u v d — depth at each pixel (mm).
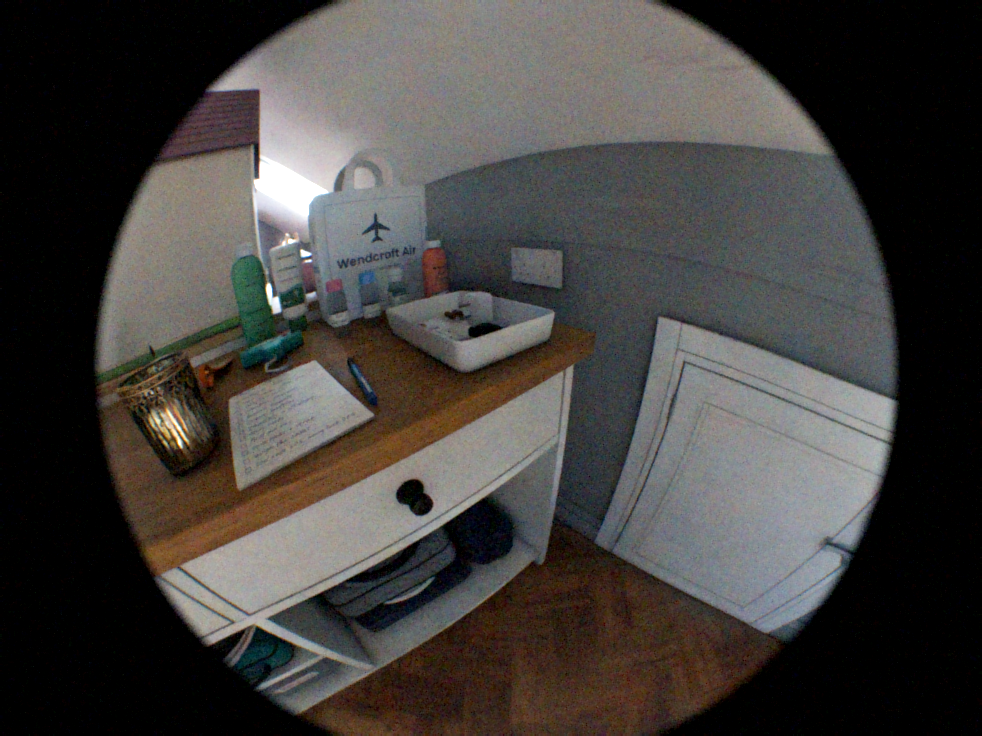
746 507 403
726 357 393
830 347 244
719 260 359
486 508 749
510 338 342
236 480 158
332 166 852
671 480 544
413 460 296
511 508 742
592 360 641
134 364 302
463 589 624
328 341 447
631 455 614
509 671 449
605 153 424
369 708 322
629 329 546
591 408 687
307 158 807
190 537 108
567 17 183
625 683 372
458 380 310
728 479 432
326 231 448
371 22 228
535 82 325
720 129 243
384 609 482
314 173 944
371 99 448
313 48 277
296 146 715
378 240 531
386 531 296
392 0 188
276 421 235
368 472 222
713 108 218
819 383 261
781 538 335
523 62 286
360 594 428
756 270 314
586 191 492
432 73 350
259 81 357
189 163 274
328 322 528
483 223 730
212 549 122
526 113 412
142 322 303
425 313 494
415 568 505
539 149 512
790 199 224
